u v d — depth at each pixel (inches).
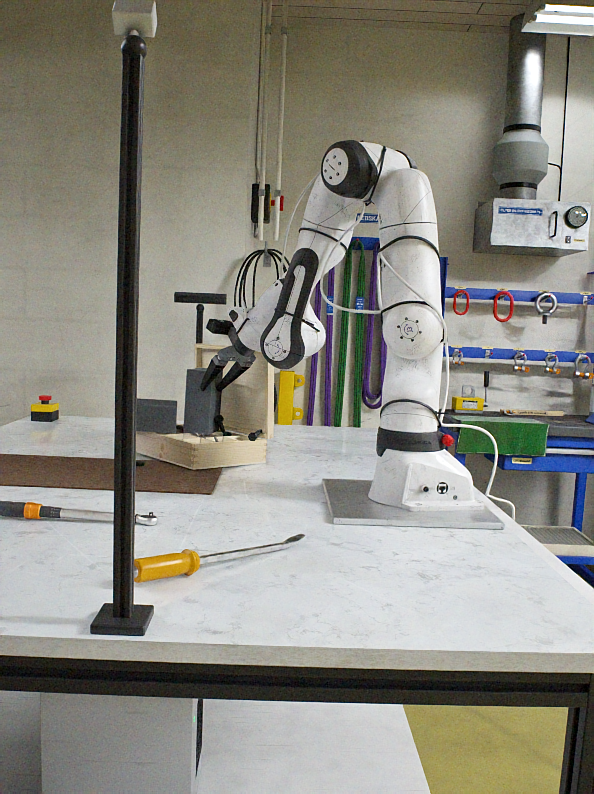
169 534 43.82
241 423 70.73
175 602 33.37
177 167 103.19
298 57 125.64
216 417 68.87
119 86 102.05
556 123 126.10
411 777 59.80
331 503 51.20
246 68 101.49
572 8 104.07
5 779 56.94
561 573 39.91
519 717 86.33
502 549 43.58
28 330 106.17
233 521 47.28
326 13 119.94
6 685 29.73
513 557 42.11
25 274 105.26
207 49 101.28
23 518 45.70
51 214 104.23
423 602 34.66
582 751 30.63
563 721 85.67
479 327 130.34
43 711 51.01
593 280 129.04
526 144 116.07
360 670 29.96
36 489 53.32
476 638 30.79
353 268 129.56
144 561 34.70
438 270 50.61
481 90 125.71
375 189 51.05
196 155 102.96
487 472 133.27
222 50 101.26
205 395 67.17
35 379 106.97
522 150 116.28
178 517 47.64
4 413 107.62
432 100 126.06
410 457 50.85
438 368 52.74
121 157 28.19
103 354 106.37
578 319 129.86
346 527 47.01
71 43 101.49
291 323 56.73
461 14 117.70
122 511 29.97
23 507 45.07
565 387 131.27
